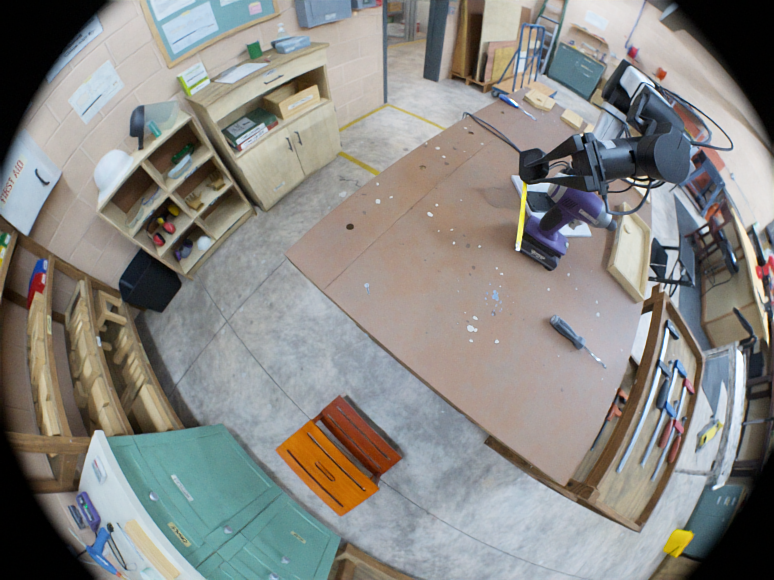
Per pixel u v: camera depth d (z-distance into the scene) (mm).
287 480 1060
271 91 1190
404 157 640
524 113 777
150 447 509
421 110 2058
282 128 1160
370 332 481
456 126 704
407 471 1101
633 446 387
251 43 794
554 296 508
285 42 763
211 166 1264
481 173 626
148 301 1183
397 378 1267
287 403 1210
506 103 797
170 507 375
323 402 1219
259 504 739
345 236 550
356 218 567
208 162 1223
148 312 1355
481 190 603
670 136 105
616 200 634
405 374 1274
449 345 473
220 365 1261
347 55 1345
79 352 546
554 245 469
